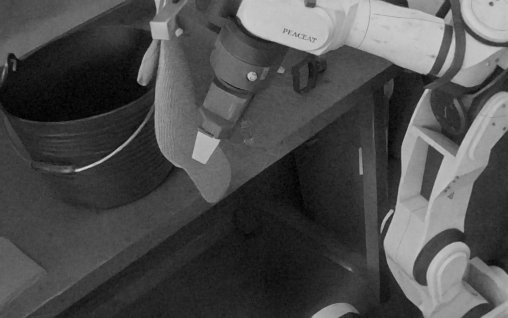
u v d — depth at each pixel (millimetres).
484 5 882
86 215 1397
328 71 1672
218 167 1302
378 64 1670
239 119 1010
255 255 2529
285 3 855
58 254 1322
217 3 921
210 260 2538
